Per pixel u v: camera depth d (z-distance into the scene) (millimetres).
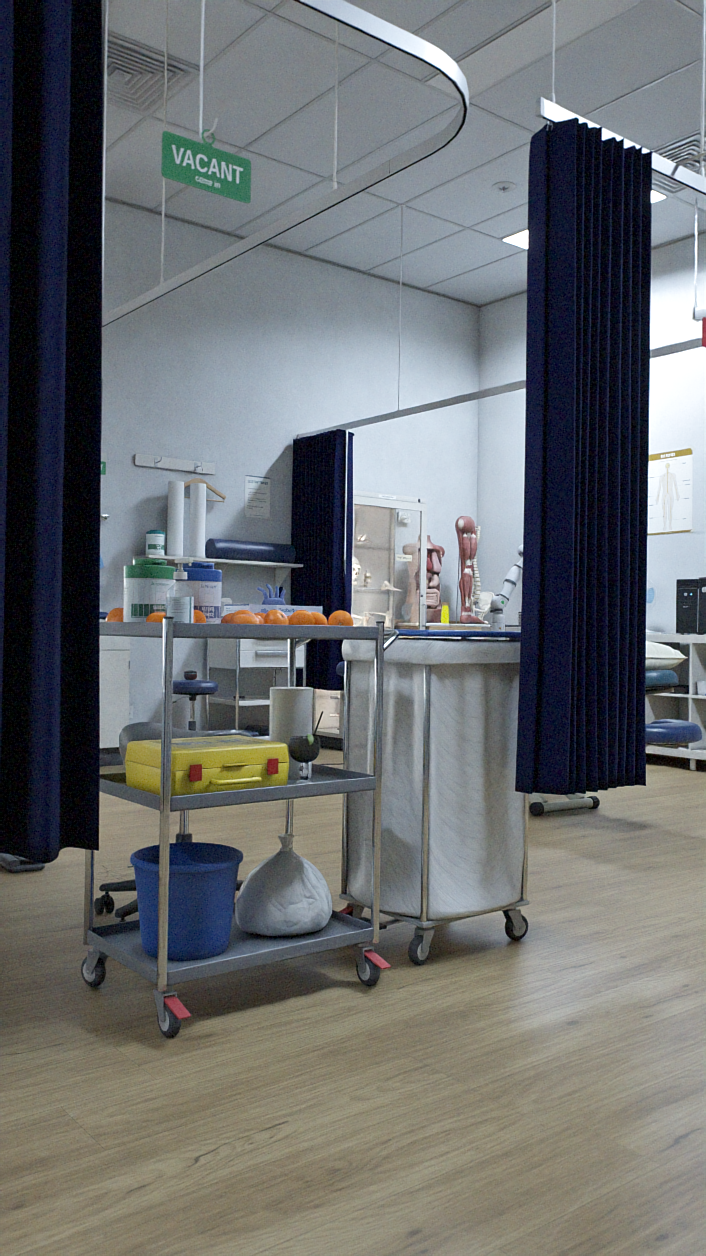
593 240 2790
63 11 1854
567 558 2708
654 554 7278
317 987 2485
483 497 8629
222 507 7164
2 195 1788
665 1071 2041
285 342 7484
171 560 6818
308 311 7610
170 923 2303
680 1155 1713
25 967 2594
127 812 4761
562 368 2721
